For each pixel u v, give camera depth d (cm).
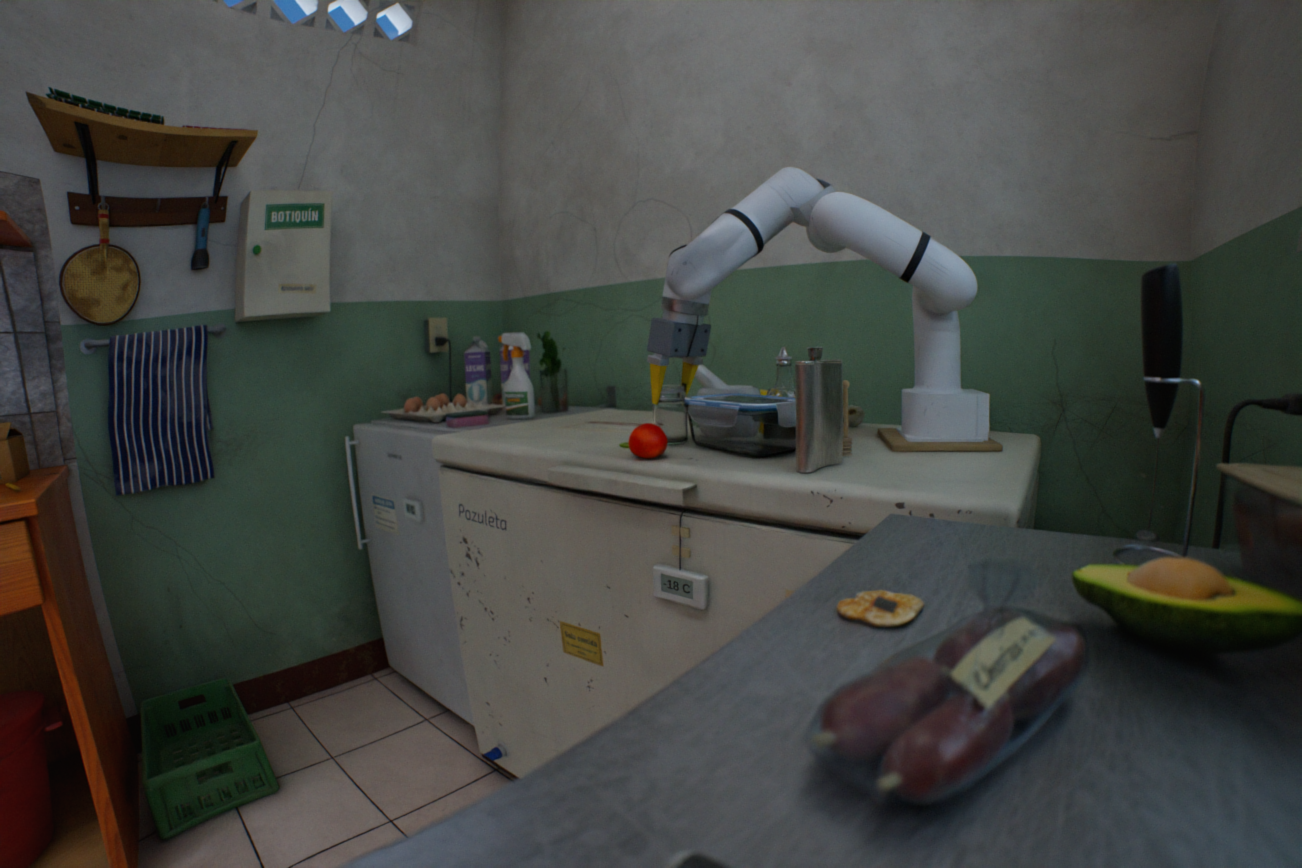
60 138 92.6
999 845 14.4
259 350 148.8
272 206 134.6
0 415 93.7
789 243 141.9
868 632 32.3
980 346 115.7
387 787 123.1
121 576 115.2
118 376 107.9
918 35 107.8
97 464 110.2
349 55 153.1
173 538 128.8
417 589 154.7
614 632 96.4
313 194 143.9
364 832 104.6
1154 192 82.7
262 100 133.8
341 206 163.6
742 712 25.7
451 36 182.4
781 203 88.9
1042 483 109.5
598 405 184.1
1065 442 105.0
